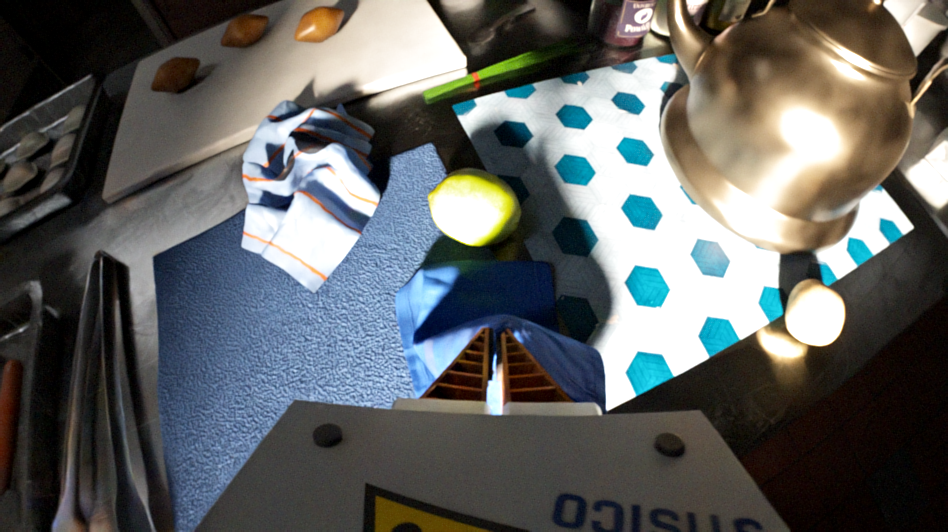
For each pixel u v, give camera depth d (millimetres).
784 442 979
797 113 220
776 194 267
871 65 185
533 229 321
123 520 206
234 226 338
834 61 199
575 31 448
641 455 69
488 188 273
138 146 385
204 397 269
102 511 228
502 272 294
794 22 215
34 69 1771
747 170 273
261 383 274
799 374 255
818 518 867
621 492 60
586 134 365
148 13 1909
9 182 381
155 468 245
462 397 116
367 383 272
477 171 284
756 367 261
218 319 298
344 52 425
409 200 339
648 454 69
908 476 870
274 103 392
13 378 260
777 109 229
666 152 341
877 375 1031
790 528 868
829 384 249
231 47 439
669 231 314
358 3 480
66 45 2485
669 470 64
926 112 387
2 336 295
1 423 237
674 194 331
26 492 197
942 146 322
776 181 259
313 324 293
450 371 127
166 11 1530
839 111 205
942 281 277
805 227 277
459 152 362
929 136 366
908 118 202
